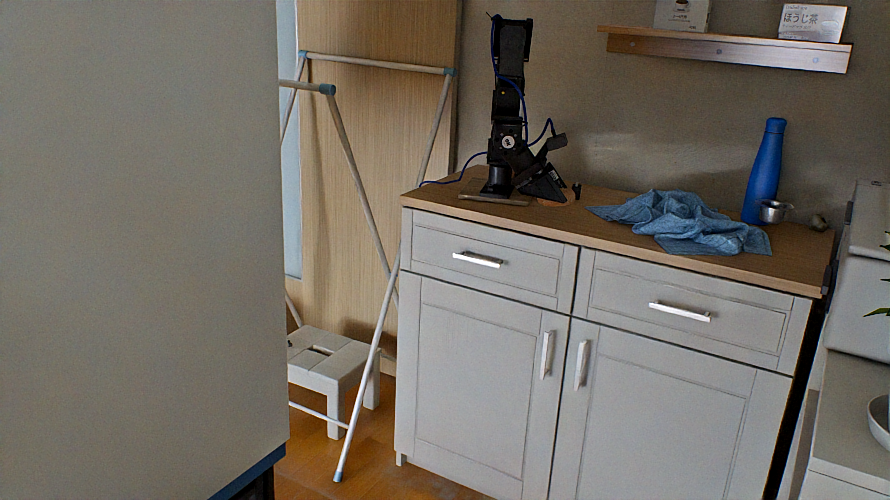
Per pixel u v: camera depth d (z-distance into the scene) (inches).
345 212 98.50
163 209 22.53
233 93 24.01
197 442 26.20
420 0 83.51
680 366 62.54
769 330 57.82
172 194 22.71
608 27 71.05
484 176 81.57
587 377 67.54
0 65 17.31
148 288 22.70
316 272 104.56
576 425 69.70
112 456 22.92
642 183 78.43
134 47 20.38
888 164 66.30
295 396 97.46
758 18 68.22
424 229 72.15
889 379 33.32
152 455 24.41
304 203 101.85
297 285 107.34
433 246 72.19
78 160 19.64
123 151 20.81
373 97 90.72
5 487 19.89
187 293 24.18
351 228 98.79
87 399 21.61
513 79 60.58
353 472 83.16
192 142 22.95
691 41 71.20
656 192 71.62
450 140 87.14
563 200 60.64
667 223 63.35
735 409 61.14
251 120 25.01
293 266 107.37
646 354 63.83
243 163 25.13
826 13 62.07
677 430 64.44
